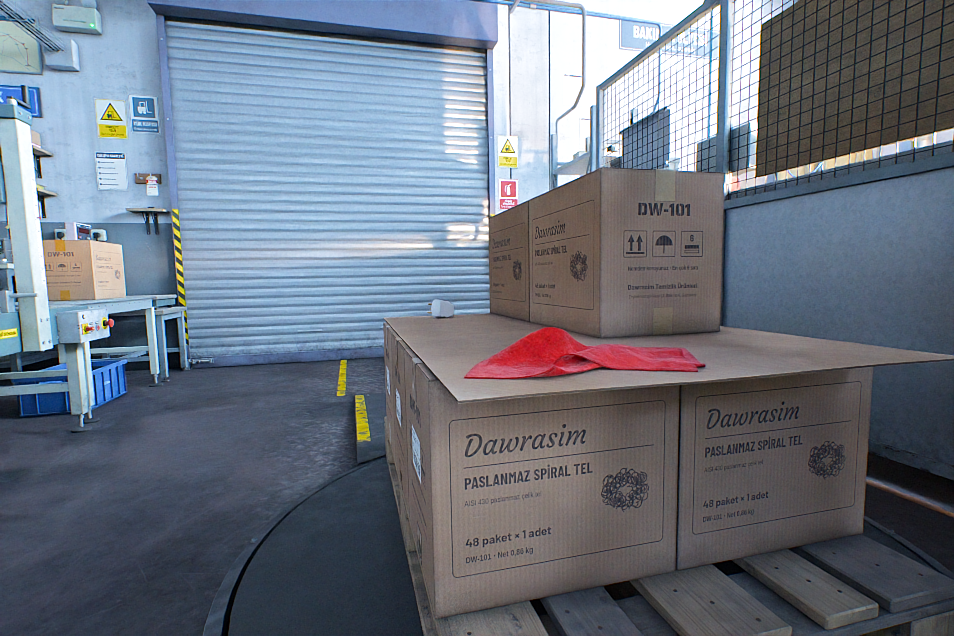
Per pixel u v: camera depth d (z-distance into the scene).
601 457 0.720
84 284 2.756
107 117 3.690
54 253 2.707
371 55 4.124
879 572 0.761
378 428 2.059
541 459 0.694
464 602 0.683
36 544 1.296
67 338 2.095
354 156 4.142
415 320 1.501
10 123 1.785
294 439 2.116
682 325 1.032
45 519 1.434
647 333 1.012
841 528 0.858
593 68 4.664
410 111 4.234
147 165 3.787
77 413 2.281
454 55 4.298
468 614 0.685
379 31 3.962
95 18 3.549
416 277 4.344
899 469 1.671
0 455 1.988
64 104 3.616
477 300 4.510
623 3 4.684
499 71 4.433
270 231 4.011
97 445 2.088
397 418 1.136
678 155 4.986
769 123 1.998
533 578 0.708
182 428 2.309
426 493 0.707
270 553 1.100
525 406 0.681
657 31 4.799
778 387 0.793
